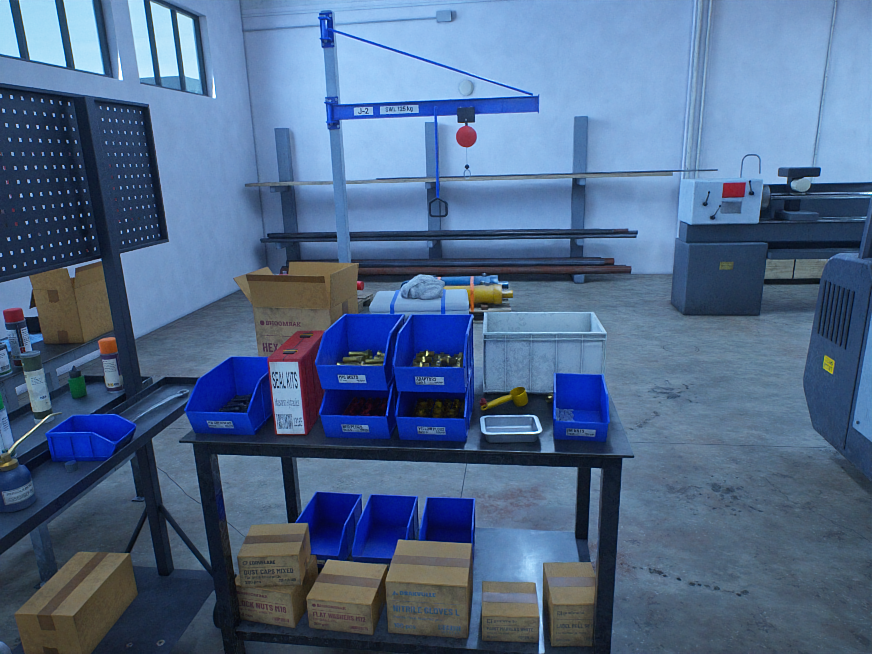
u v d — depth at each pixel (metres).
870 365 2.975
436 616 1.930
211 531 1.898
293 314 2.098
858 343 3.098
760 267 6.442
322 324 2.078
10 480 1.459
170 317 7.059
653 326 6.295
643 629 2.286
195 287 7.605
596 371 2.009
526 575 2.225
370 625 1.955
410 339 1.906
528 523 2.973
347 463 3.622
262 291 2.094
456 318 1.928
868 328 3.010
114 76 6.173
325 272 2.316
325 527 2.550
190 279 7.487
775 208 6.837
